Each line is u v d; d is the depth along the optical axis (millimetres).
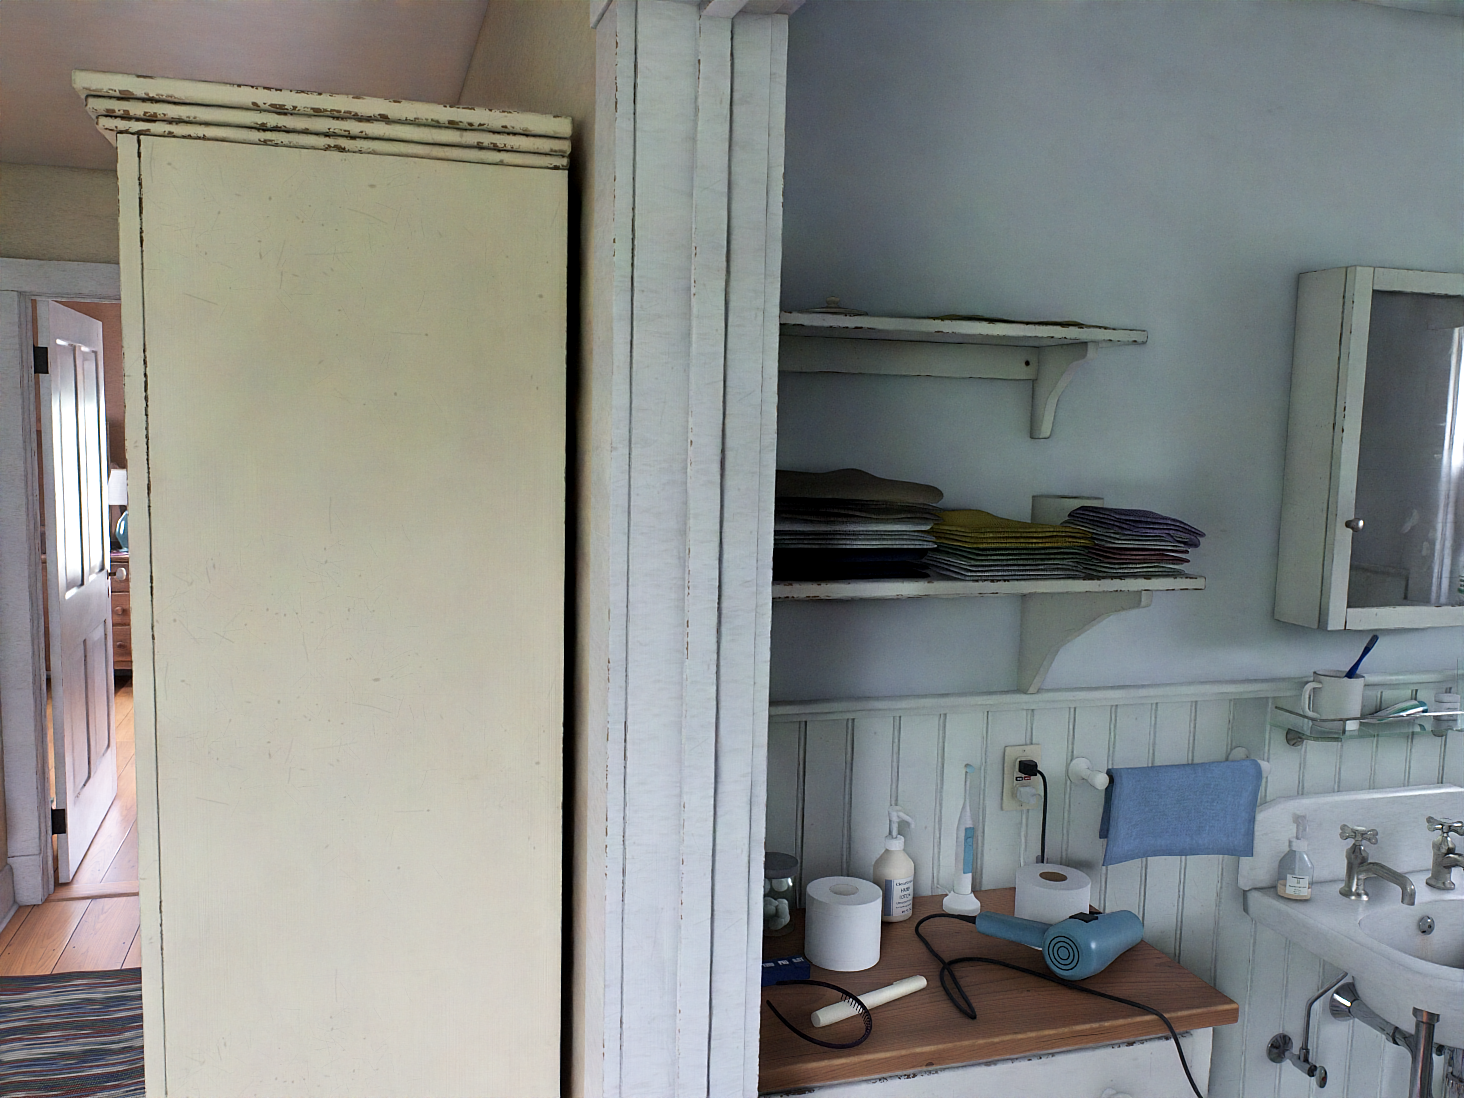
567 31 1374
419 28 2364
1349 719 2111
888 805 2000
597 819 1143
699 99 1039
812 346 1868
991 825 2061
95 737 4709
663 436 1074
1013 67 1928
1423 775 2326
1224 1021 1659
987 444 1990
